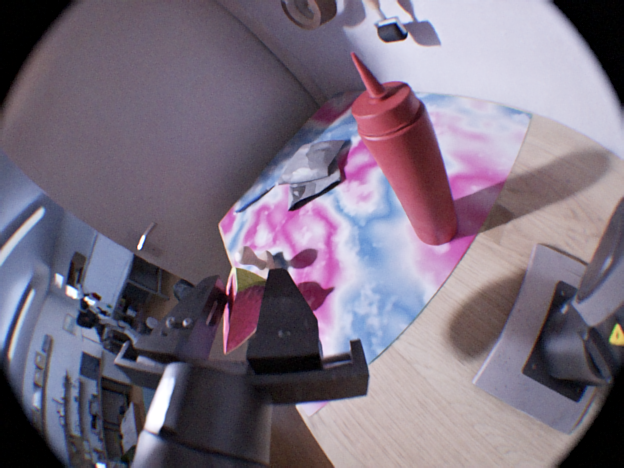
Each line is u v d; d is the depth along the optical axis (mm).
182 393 62
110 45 289
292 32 453
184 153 625
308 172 414
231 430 56
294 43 502
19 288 985
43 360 1313
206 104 588
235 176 755
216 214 779
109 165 492
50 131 286
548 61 93
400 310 218
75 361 2217
